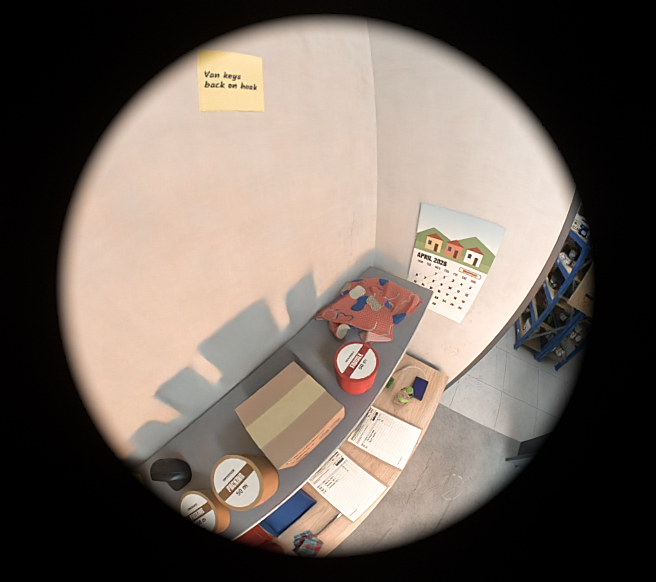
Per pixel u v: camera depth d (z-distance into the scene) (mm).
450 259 565
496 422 1017
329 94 294
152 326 224
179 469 205
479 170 348
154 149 139
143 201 160
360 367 352
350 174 476
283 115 256
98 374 140
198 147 186
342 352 384
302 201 390
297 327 562
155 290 216
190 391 317
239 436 315
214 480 174
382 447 603
